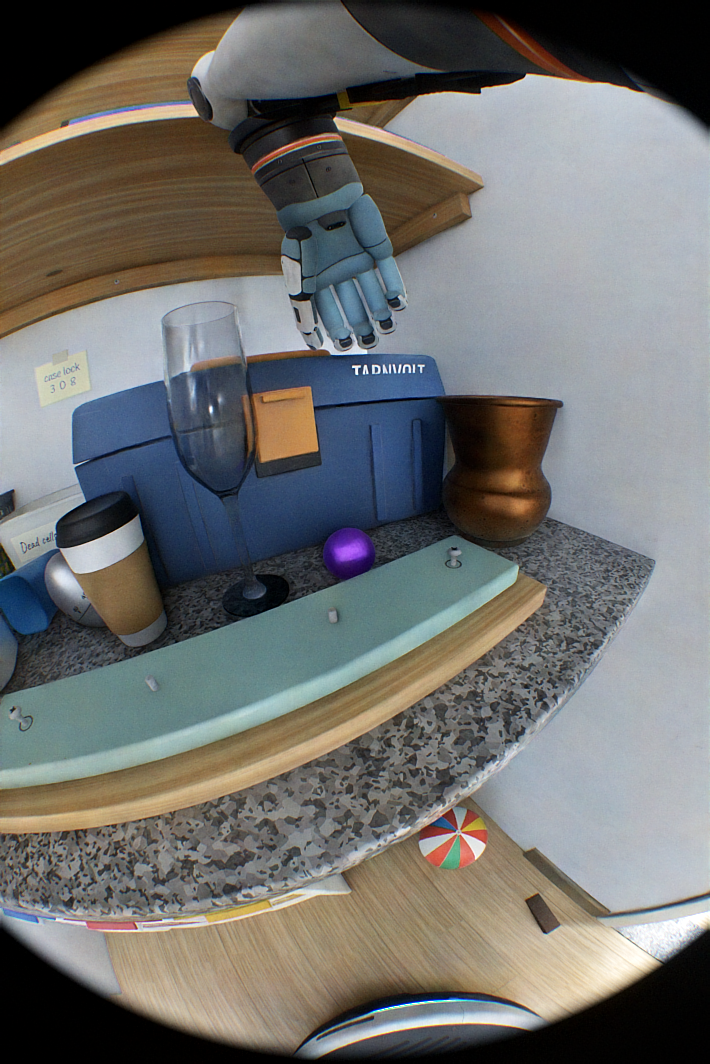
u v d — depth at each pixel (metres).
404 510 0.347
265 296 0.431
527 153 0.138
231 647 0.146
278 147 0.080
